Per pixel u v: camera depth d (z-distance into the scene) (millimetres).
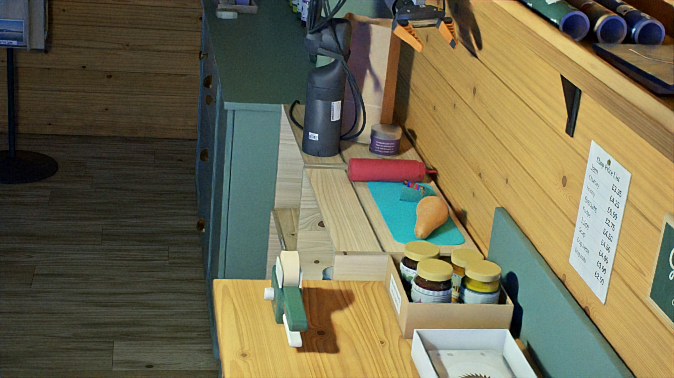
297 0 4130
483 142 2207
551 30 1315
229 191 3141
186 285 3943
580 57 1226
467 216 2301
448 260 2048
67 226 4324
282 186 3068
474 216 2253
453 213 2347
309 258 2614
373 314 1946
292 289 1847
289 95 3136
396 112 2960
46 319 3619
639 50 1250
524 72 1981
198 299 3851
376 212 2312
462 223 2335
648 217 1487
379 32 2630
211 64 3773
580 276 1709
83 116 5313
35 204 4498
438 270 1872
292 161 3044
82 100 5282
